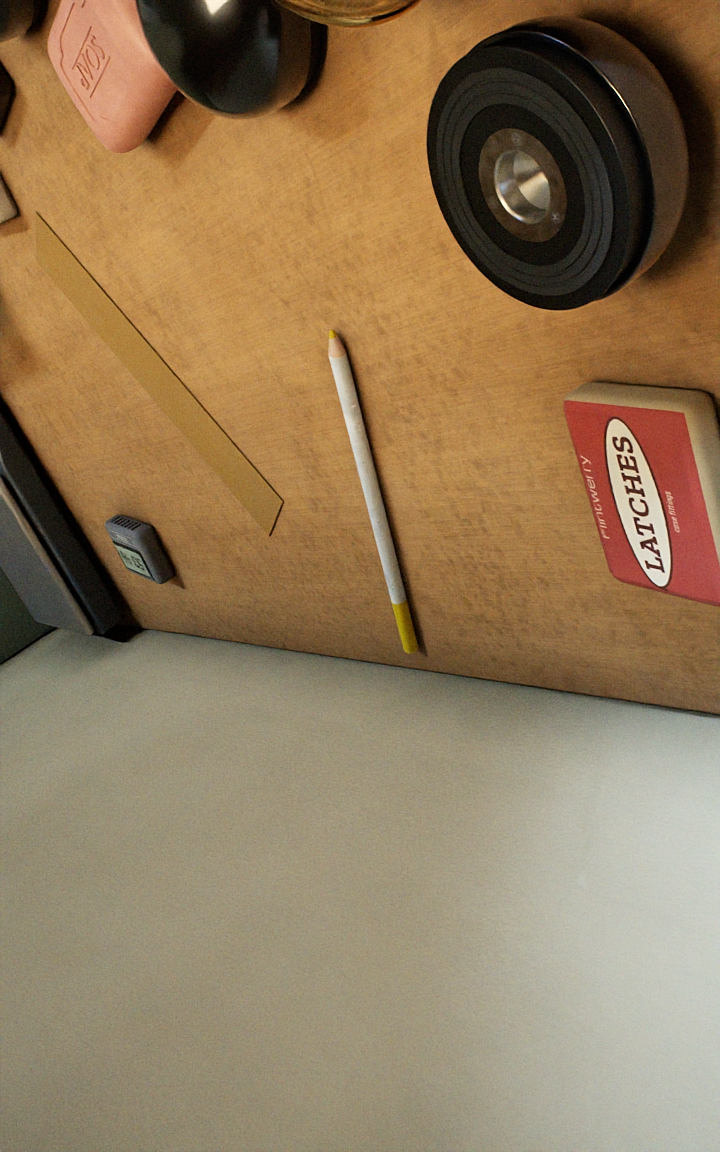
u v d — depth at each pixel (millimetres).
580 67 303
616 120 302
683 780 454
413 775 563
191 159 546
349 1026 416
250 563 770
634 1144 315
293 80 430
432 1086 370
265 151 498
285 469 653
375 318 505
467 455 510
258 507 707
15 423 997
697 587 414
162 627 1003
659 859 418
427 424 520
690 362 383
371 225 471
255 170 511
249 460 682
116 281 684
